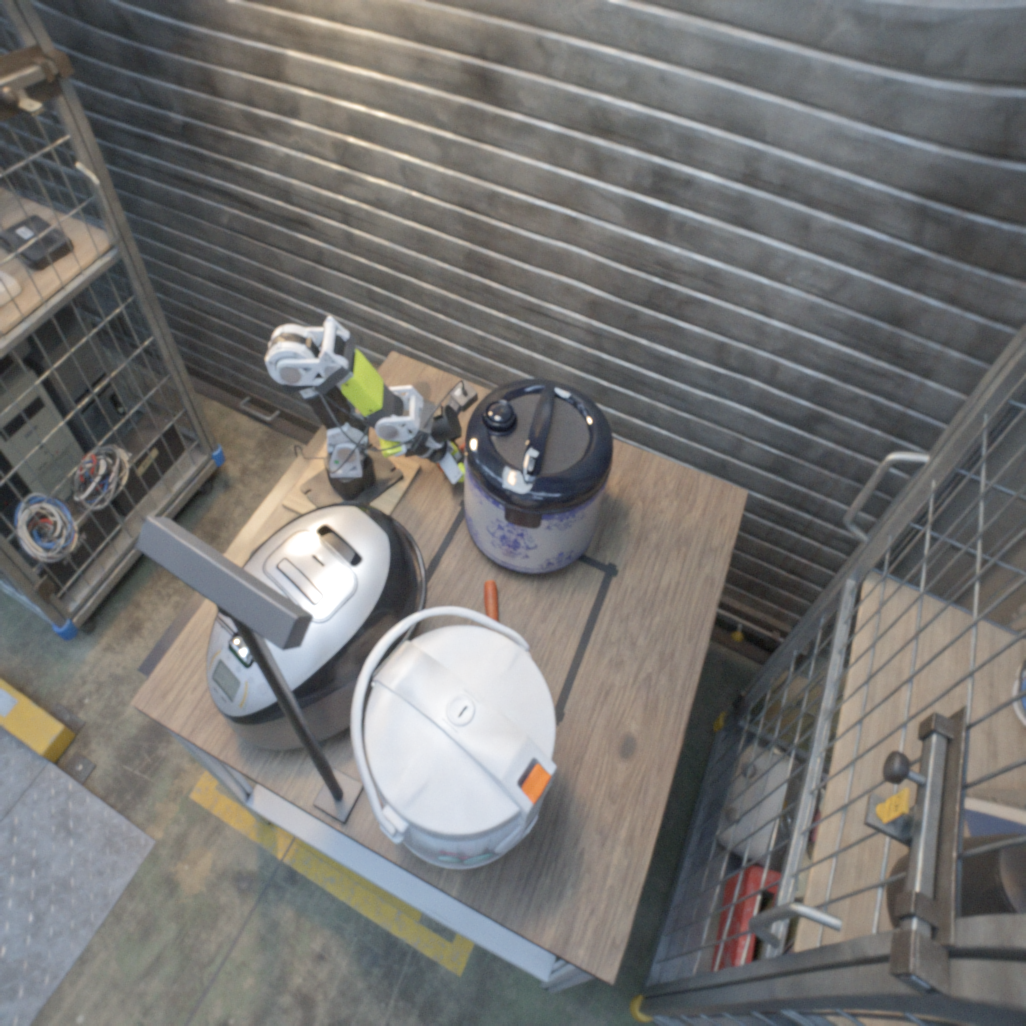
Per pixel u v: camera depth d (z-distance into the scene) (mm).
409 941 1636
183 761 1851
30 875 1649
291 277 1953
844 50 972
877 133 1025
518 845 1028
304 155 1616
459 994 1577
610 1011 1565
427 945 1632
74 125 1383
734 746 1755
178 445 2187
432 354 1884
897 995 554
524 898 988
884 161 1044
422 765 836
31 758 1789
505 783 816
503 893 991
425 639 945
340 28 1335
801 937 849
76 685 1955
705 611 1259
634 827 1047
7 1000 1536
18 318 1449
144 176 1951
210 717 1118
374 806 833
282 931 1635
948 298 1138
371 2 1265
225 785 1473
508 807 827
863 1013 680
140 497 2095
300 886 1694
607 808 1062
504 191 1425
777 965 798
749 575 1896
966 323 1150
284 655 948
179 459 2083
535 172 1358
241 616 531
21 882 1640
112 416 2161
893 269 1152
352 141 1519
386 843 1023
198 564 546
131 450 2044
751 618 1982
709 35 1043
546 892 993
